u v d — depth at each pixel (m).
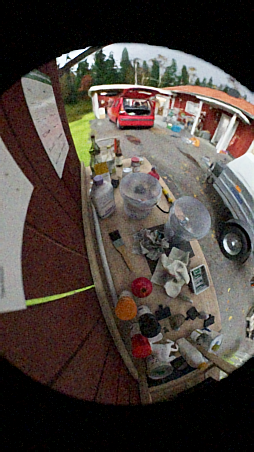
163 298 0.408
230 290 0.965
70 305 0.171
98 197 0.422
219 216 1.548
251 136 1.404
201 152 2.772
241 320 0.623
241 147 2.312
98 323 0.249
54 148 0.249
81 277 0.294
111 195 0.479
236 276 1.049
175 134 3.475
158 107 6.174
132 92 1.905
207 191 1.814
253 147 1.672
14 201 0.098
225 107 1.224
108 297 0.413
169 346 0.212
